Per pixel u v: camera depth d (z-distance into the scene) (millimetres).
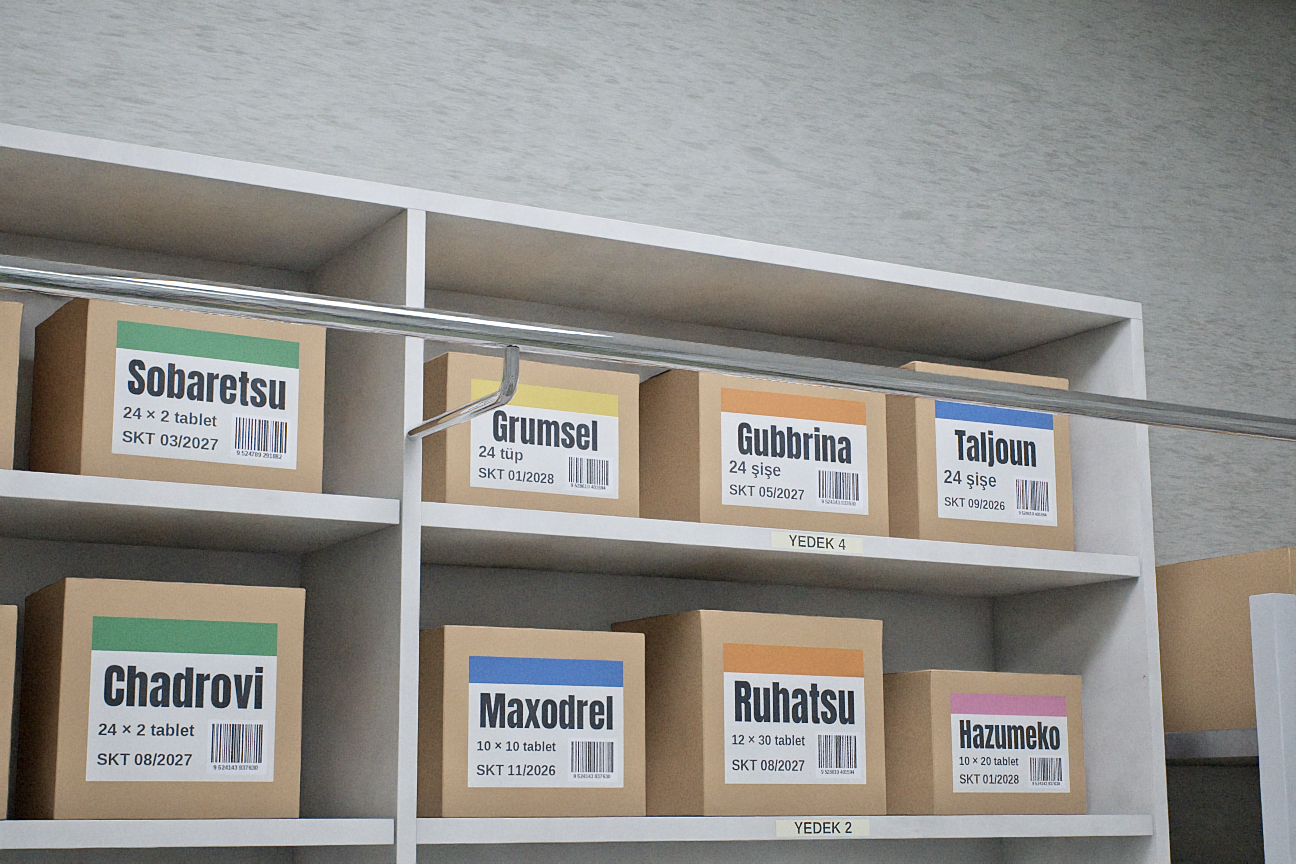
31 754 1762
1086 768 2289
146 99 2053
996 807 2134
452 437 1891
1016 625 2415
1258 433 2065
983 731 2140
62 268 1479
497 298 2187
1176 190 2759
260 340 1816
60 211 1869
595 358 1700
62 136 1713
